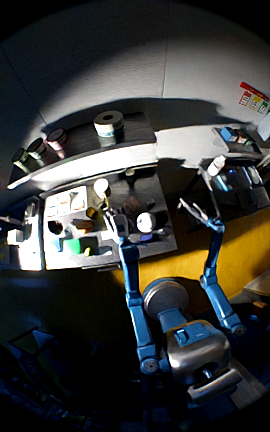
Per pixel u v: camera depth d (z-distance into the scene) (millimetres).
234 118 510
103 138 463
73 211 894
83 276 1607
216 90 344
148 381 513
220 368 197
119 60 227
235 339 302
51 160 453
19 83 155
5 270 1401
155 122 593
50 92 279
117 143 449
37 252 847
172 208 1803
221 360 222
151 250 842
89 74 265
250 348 875
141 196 945
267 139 490
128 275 597
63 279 1598
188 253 1627
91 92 354
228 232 1659
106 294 1532
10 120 290
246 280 1418
